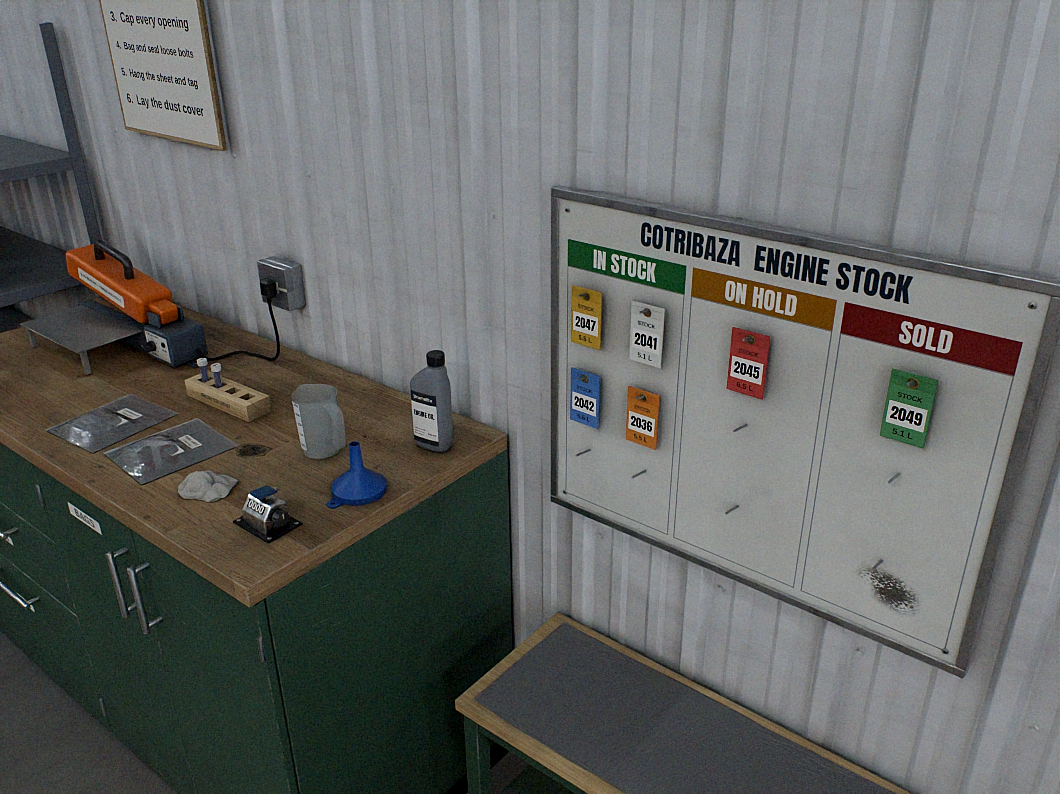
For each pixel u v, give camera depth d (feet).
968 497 4.258
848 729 5.361
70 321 7.438
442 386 5.739
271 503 5.133
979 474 4.186
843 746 5.431
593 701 5.701
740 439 4.942
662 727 5.512
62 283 8.632
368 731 5.906
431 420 5.835
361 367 7.071
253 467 5.817
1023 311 3.818
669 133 4.693
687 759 5.300
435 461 5.860
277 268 6.899
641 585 6.008
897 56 3.889
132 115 7.615
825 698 5.299
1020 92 3.634
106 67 7.766
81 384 6.898
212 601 5.173
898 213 4.054
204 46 6.673
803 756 5.310
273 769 5.507
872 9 3.863
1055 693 4.476
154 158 7.851
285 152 6.597
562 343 5.499
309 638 5.229
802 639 5.334
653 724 5.533
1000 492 4.145
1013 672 4.502
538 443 6.136
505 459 6.252
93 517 5.877
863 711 5.245
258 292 7.592
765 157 4.417
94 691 7.265
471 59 5.261
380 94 5.884
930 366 4.147
